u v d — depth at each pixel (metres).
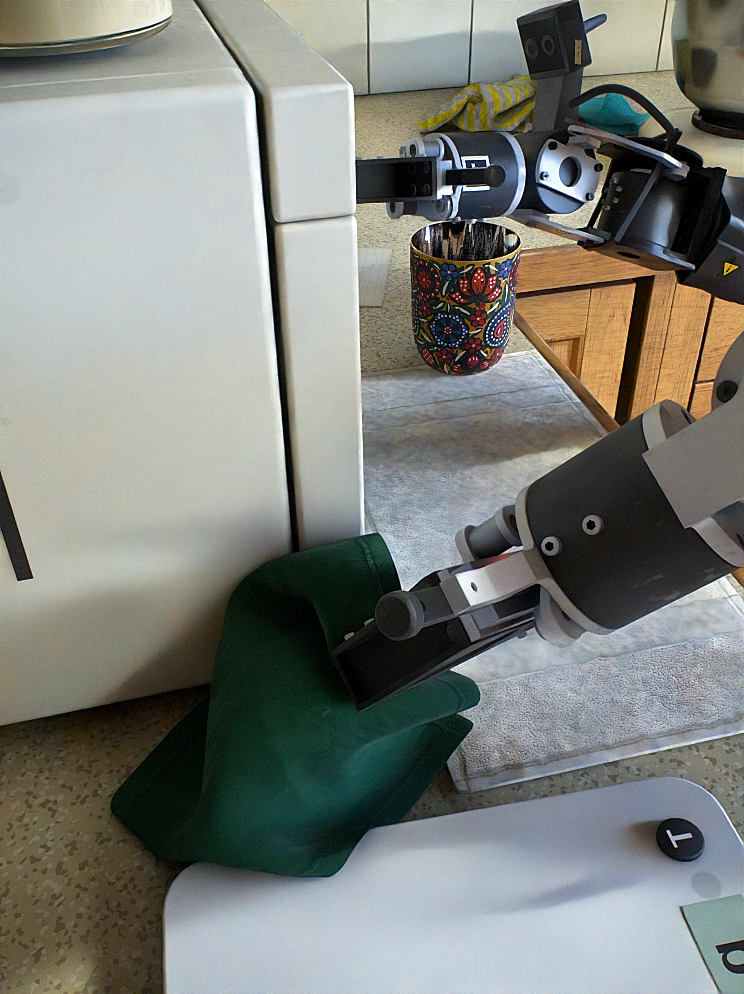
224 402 0.345
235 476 0.365
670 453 0.259
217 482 0.365
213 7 0.406
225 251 0.312
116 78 0.294
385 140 1.157
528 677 0.444
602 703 0.430
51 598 0.377
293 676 0.367
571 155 0.635
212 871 0.349
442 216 0.604
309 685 0.366
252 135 0.293
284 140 0.296
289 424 0.361
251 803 0.348
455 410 0.638
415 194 0.590
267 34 0.356
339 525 0.393
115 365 0.325
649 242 0.658
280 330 0.340
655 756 0.409
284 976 0.317
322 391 0.353
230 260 0.314
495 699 0.433
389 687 0.335
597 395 1.015
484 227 0.667
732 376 0.254
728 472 0.251
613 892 0.339
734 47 0.921
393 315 0.763
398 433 0.616
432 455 0.595
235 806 0.344
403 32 1.299
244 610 0.392
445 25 1.308
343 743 0.371
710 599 0.484
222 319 0.326
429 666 0.310
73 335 0.315
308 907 0.337
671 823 0.359
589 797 0.372
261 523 0.382
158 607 0.394
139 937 0.347
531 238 0.891
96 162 0.285
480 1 1.301
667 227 0.661
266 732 0.356
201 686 0.446
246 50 0.333
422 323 0.652
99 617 0.389
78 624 0.388
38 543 0.360
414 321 0.662
